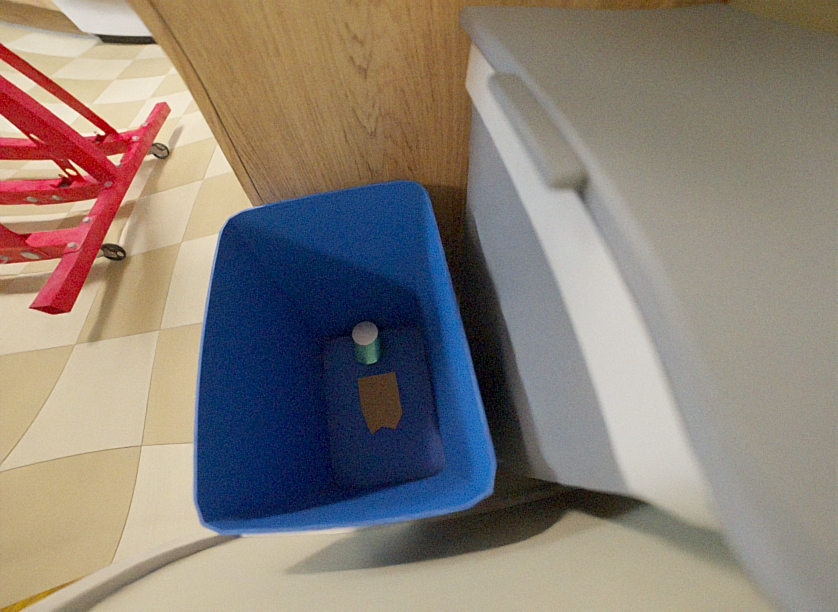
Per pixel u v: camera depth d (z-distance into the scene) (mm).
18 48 1613
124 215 955
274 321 493
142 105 1356
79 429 615
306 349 614
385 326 725
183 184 1014
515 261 264
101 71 1553
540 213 190
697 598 118
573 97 154
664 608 116
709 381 84
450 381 407
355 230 461
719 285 98
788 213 117
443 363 446
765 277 100
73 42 1721
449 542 327
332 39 265
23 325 747
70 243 714
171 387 671
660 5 269
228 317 361
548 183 132
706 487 82
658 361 110
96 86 1462
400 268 557
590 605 129
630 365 125
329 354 712
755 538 69
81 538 522
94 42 1744
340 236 465
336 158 399
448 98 350
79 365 690
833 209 118
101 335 732
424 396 670
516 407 333
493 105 229
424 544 335
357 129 367
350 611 167
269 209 394
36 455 592
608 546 198
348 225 450
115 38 1737
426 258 464
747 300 95
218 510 249
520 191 213
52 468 579
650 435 114
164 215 943
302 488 442
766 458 72
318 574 249
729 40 213
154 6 219
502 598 159
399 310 677
